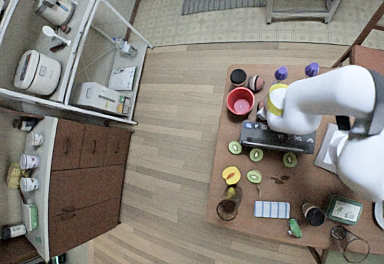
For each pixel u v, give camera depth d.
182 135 1.549
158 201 1.547
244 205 0.657
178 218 1.460
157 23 1.838
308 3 1.307
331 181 0.562
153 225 1.533
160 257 1.468
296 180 0.606
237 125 0.708
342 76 0.210
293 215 0.591
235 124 0.711
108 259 1.669
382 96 0.185
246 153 0.681
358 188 0.226
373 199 0.261
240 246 1.257
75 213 1.119
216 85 1.503
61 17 0.980
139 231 1.576
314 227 0.559
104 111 1.499
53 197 0.954
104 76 1.735
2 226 0.859
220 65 1.513
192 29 1.666
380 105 0.186
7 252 0.766
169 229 1.475
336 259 0.698
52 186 0.948
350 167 0.222
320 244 0.540
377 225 0.475
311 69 0.491
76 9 1.043
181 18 1.734
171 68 1.685
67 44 0.980
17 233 0.892
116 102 1.431
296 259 1.104
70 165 1.072
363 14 1.129
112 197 1.493
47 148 0.921
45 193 0.897
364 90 0.192
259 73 0.704
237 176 0.649
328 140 0.570
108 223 1.455
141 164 1.659
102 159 1.349
